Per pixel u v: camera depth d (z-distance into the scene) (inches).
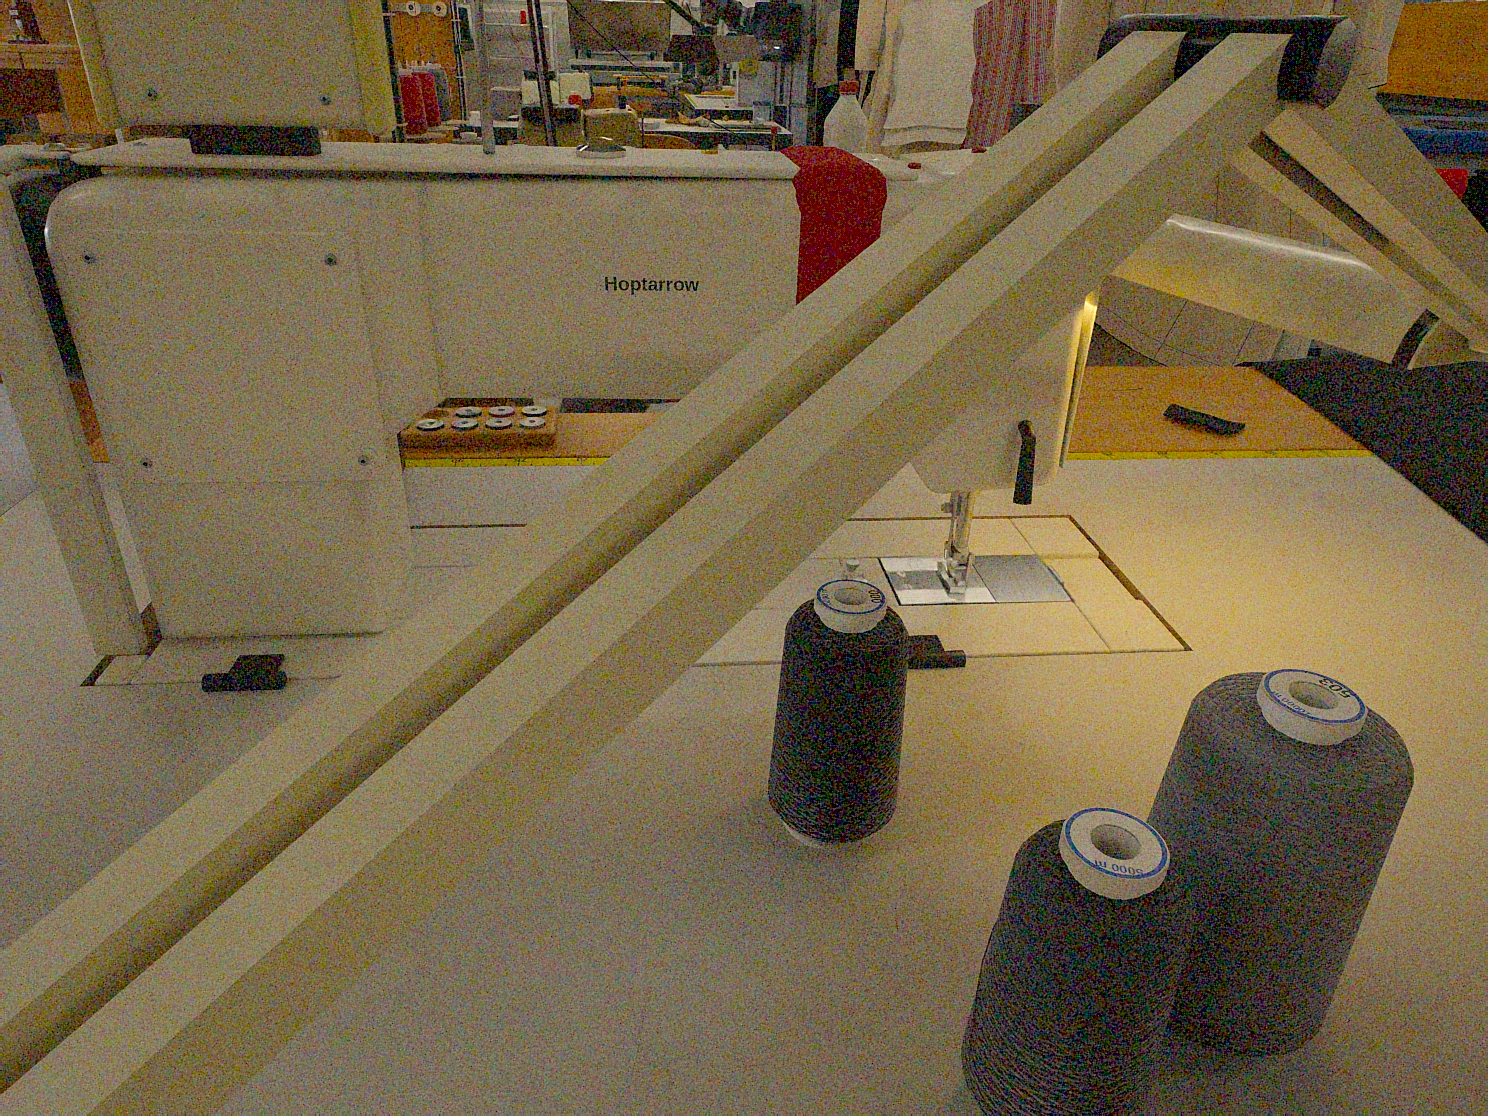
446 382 19.54
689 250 18.76
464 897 15.54
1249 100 6.14
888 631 15.20
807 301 5.79
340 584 21.14
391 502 23.11
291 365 18.72
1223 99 5.93
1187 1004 13.00
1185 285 21.05
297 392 18.98
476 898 15.53
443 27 324.26
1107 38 7.02
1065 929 10.41
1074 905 10.50
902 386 4.98
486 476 30.05
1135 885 10.27
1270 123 7.00
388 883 4.04
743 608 4.84
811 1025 13.71
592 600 4.58
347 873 3.92
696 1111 12.57
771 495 4.69
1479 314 12.99
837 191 18.42
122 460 19.27
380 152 18.94
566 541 4.94
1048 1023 10.92
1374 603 24.75
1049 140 6.21
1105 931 10.24
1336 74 6.26
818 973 14.48
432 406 19.83
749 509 4.67
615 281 18.88
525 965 14.45
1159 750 19.31
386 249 17.99
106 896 4.25
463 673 4.76
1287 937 12.03
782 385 5.42
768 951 14.80
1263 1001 12.51
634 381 19.89
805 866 16.33
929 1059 13.31
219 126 17.67
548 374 19.64
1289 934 12.01
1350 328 17.73
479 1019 13.64
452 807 4.10
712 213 18.49
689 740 19.15
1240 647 22.74
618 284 18.94
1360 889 11.83
